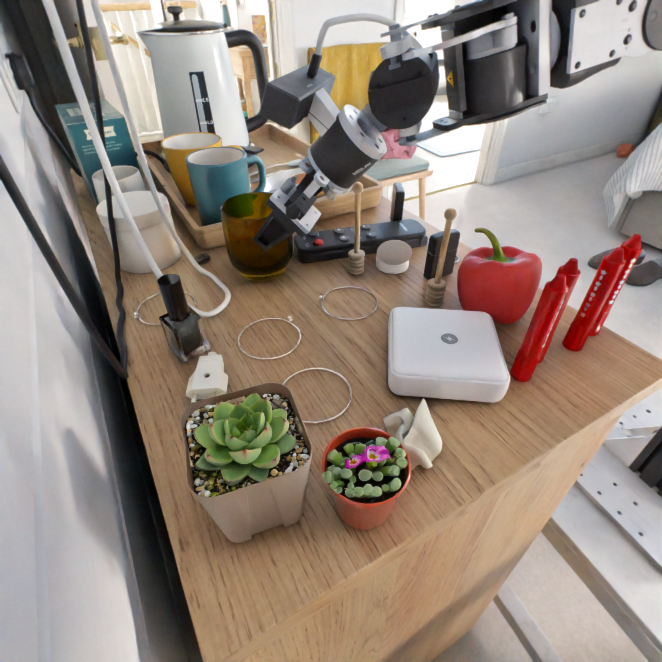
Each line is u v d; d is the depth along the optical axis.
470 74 0.355
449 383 0.341
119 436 0.432
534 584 0.989
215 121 0.717
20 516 0.153
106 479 0.305
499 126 2.654
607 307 0.399
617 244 2.241
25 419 0.193
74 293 0.283
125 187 0.539
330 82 0.411
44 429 0.213
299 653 0.336
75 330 0.408
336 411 0.352
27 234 0.364
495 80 0.349
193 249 0.566
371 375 0.383
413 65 0.336
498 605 0.858
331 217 0.632
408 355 0.357
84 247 0.885
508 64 0.343
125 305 0.470
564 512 0.639
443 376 0.341
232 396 0.271
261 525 0.267
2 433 0.163
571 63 0.341
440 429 0.337
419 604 0.469
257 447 0.233
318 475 0.306
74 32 1.002
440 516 0.282
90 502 0.245
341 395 0.365
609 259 0.346
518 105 0.365
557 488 0.489
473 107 0.369
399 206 0.582
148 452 0.323
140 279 0.510
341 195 0.615
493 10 0.365
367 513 0.251
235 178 0.542
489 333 0.378
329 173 0.398
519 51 0.341
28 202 0.420
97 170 0.608
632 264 0.369
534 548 1.051
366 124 0.400
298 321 0.445
